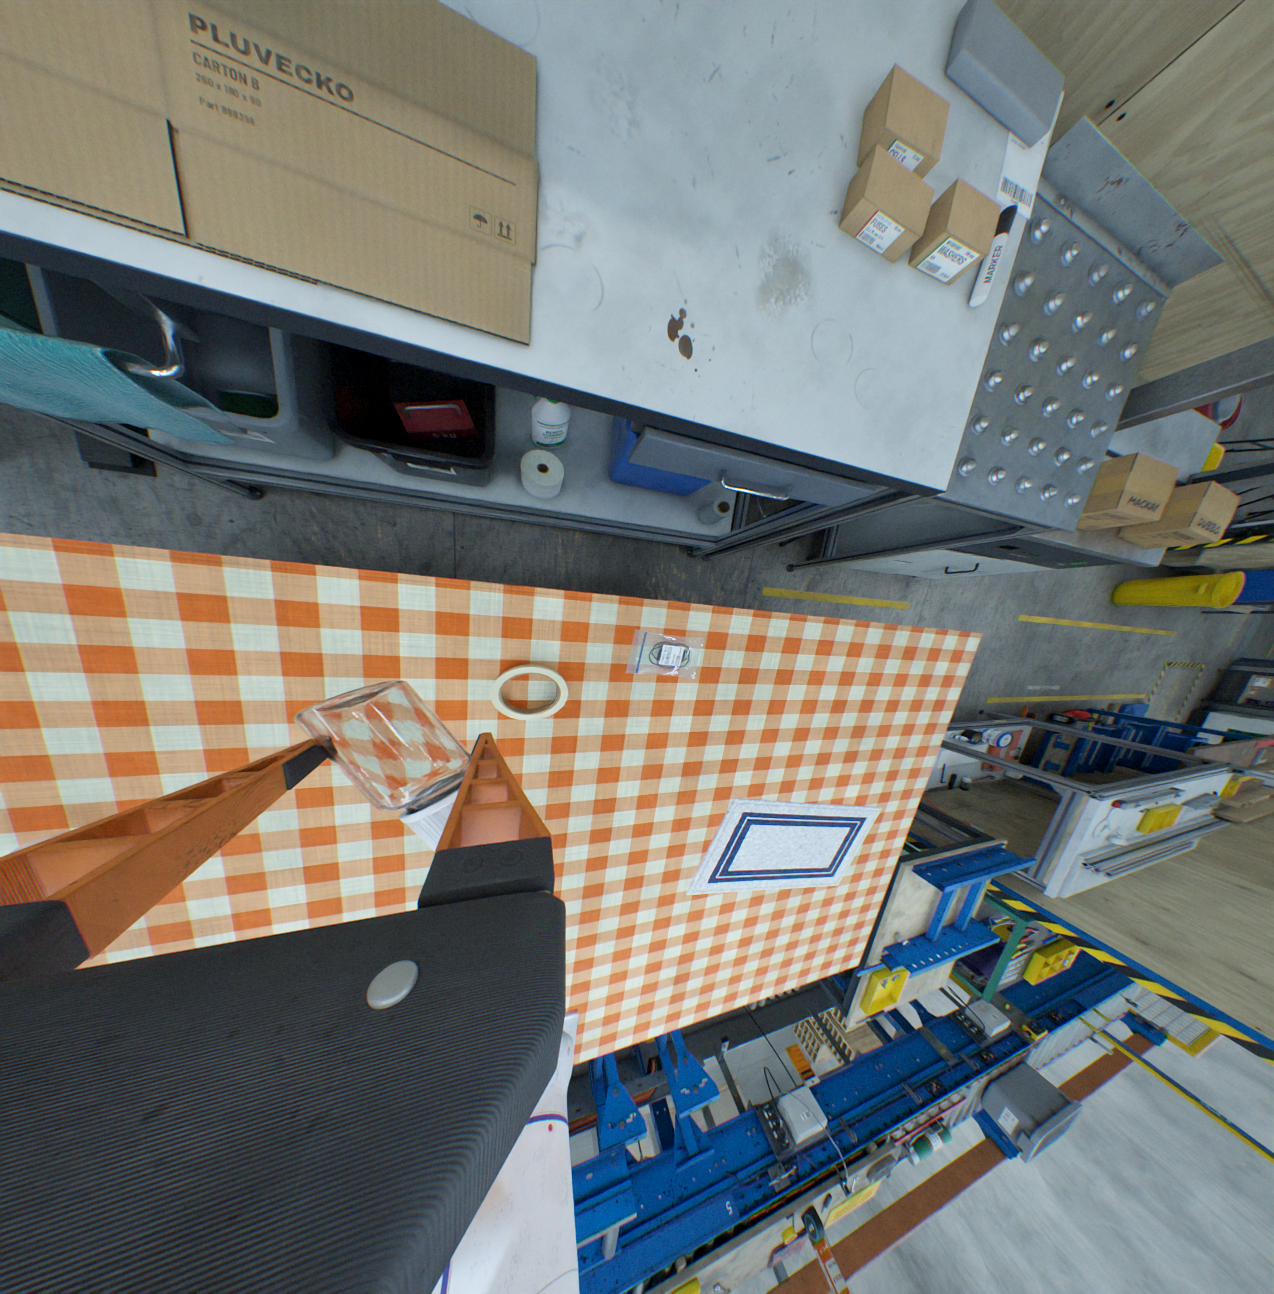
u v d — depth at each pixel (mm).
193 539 935
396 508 1055
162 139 247
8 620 307
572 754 516
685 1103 1242
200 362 702
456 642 426
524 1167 478
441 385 828
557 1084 579
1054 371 612
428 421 801
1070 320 593
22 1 218
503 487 927
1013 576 2059
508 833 95
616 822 574
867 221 401
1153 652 2893
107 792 360
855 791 752
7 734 326
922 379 500
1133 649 2769
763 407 439
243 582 350
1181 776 1311
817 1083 1647
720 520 1143
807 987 2575
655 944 682
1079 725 2825
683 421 417
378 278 298
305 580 364
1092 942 1109
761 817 676
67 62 228
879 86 385
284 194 270
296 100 260
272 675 377
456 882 66
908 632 672
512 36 290
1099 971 2307
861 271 432
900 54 383
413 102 278
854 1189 1440
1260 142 527
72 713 336
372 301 306
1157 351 905
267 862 425
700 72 334
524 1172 474
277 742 395
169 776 372
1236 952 1106
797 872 758
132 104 239
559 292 345
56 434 817
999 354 566
